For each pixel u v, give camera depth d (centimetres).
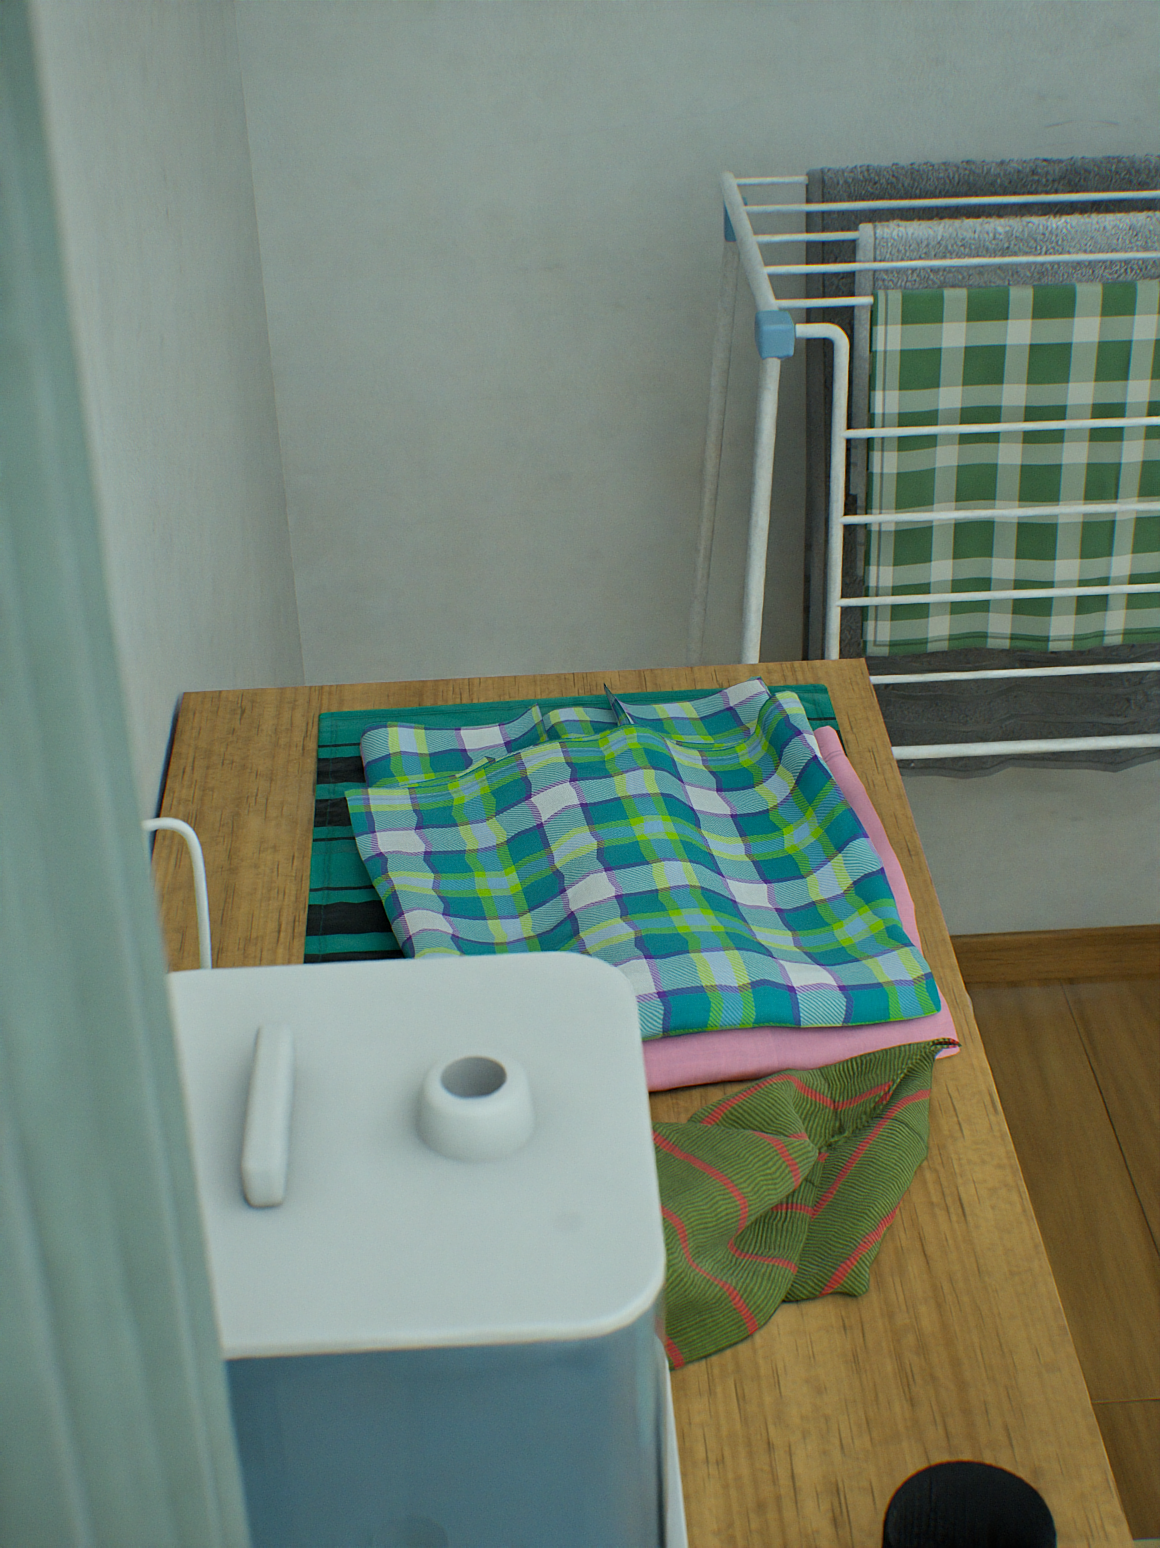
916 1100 100.9
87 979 30.8
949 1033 104.8
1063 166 179.0
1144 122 192.9
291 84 187.6
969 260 162.9
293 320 198.4
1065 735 205.5
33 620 27.8
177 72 147.9
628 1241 59.0
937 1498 78.1
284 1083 62.3
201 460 150.9
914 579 168.3
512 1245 58.9
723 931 106.4
